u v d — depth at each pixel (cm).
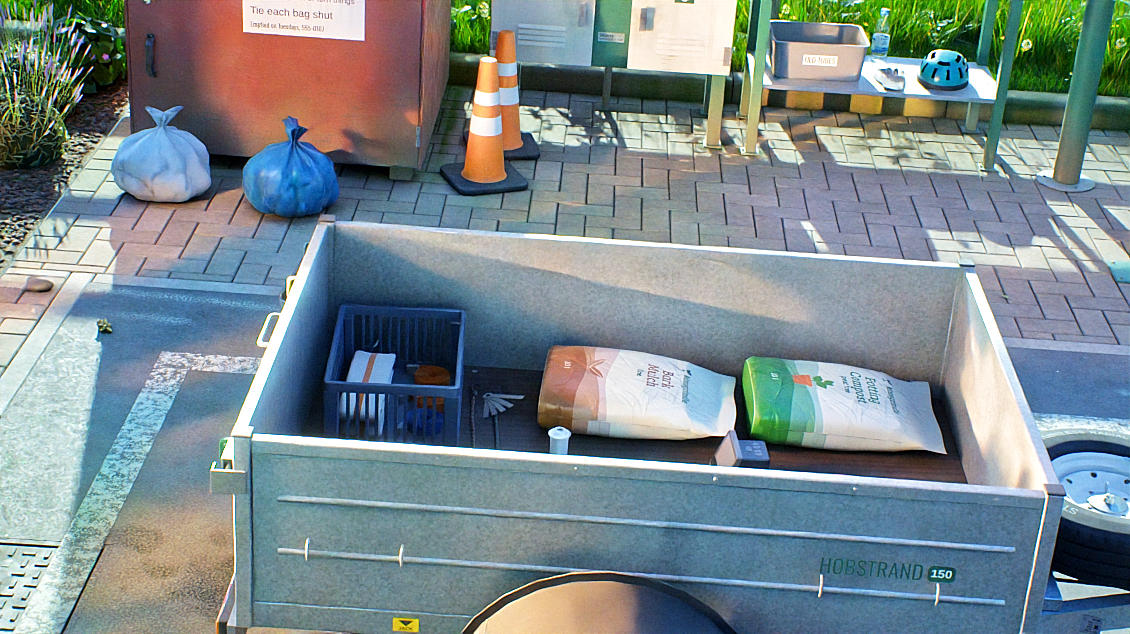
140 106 652.1
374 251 436.0
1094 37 674.0
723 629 350.1
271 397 369.8
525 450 412.9
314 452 341.7
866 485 340.4
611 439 419.8
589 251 433.9
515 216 641.5
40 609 419.2
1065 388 548.3
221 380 521.3
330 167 627.5
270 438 341.9
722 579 351.0
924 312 437.7
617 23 693.3
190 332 546.9
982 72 727.9
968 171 707.9
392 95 646.8
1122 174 714.6
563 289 438.6
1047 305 601.0
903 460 419.3
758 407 415.0
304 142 631.2
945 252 635.5
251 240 609.7
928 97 699.5
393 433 406.8
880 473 413.4
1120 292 614.1
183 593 427.8
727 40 692.5
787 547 347.3
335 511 347.5
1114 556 378.6
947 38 794.5
